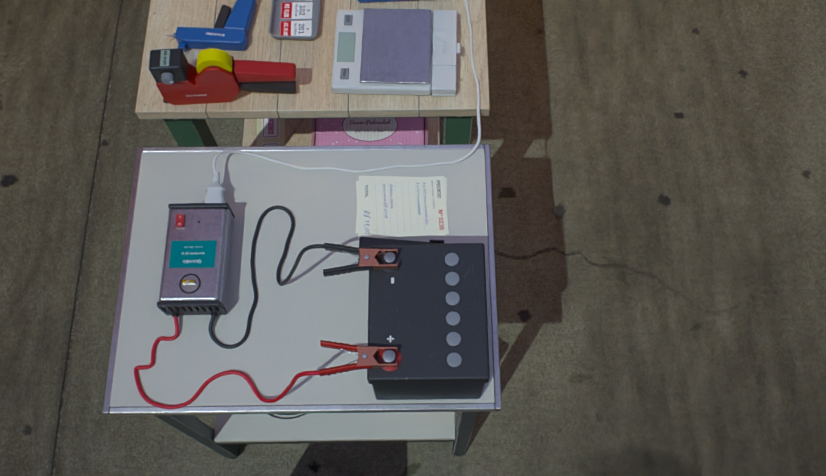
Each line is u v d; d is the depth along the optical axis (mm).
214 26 1445
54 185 2190
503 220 2145
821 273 2086
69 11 2396
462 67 1436
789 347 2016
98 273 2099
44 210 2164
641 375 1994
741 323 2040
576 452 1929
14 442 1944
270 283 1325
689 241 2120
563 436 1942
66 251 2121
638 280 2082
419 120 1827
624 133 2236
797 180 2181
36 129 2253
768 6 2386
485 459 1924
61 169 2207
